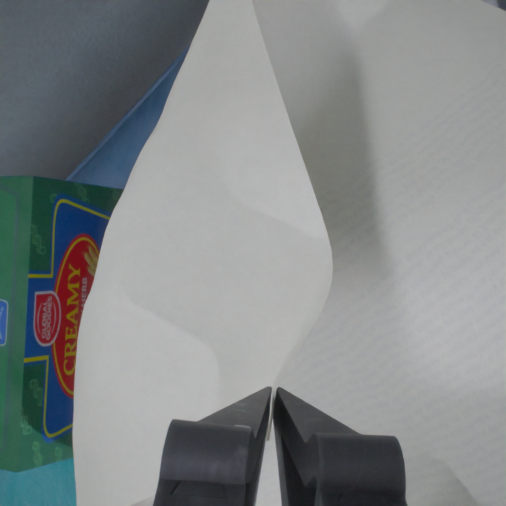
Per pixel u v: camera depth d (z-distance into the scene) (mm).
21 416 382
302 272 281
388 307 318
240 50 307
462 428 331
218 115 303
